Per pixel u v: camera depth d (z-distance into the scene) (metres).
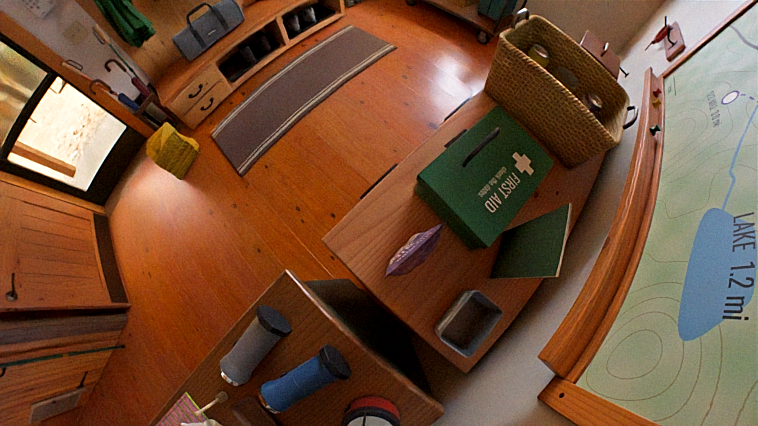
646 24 0.718
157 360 1.111
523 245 0.401
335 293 0.674
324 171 1.438
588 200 0.565
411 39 1.714
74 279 0.739
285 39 1.547
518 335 0.440
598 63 0.429
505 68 0.481
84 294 0.771
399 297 0.491
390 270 0.359
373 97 1.561
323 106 1.547
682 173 0.210
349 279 1.183
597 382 0.173
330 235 0.519
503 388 0.335
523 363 0.350
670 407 0.073
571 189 0.547
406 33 1.735
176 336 1.175
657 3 0.576
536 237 0.364
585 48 0.471
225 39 1.187
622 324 0.201
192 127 1.454
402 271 0.394
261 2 1.292
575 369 0.216
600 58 0.467
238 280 1.287
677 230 0.184
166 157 1.182
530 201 0.538
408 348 0.797
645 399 0.101
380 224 0.525
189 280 1.274
